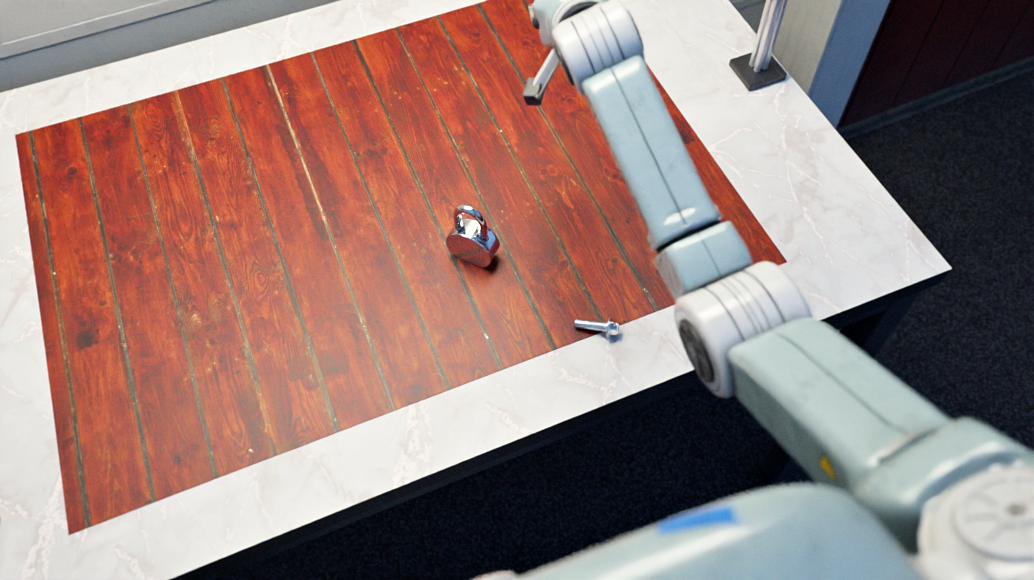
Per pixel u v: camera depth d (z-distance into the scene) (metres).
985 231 2.015
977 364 1.833
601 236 1.099
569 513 1.680
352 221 1.122
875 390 0.571
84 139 1.209
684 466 1.726
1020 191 2.075
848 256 1.075
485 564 1.632
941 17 1.920
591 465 1.731
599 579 0.393
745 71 1.235
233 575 1.633
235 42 1.310
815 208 1.116
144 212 1.137
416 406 0.979
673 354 1.007
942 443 0.501
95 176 1.172
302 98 1.243
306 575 1.630
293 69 1.275
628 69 0.762
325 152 1.187
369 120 1.217
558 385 0.989
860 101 2.058
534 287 1.060
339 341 1.026
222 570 0.947
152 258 1.097
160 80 1.269
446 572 1.626
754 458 1.732
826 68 1.851
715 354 0.684
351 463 0.944
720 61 1.264
